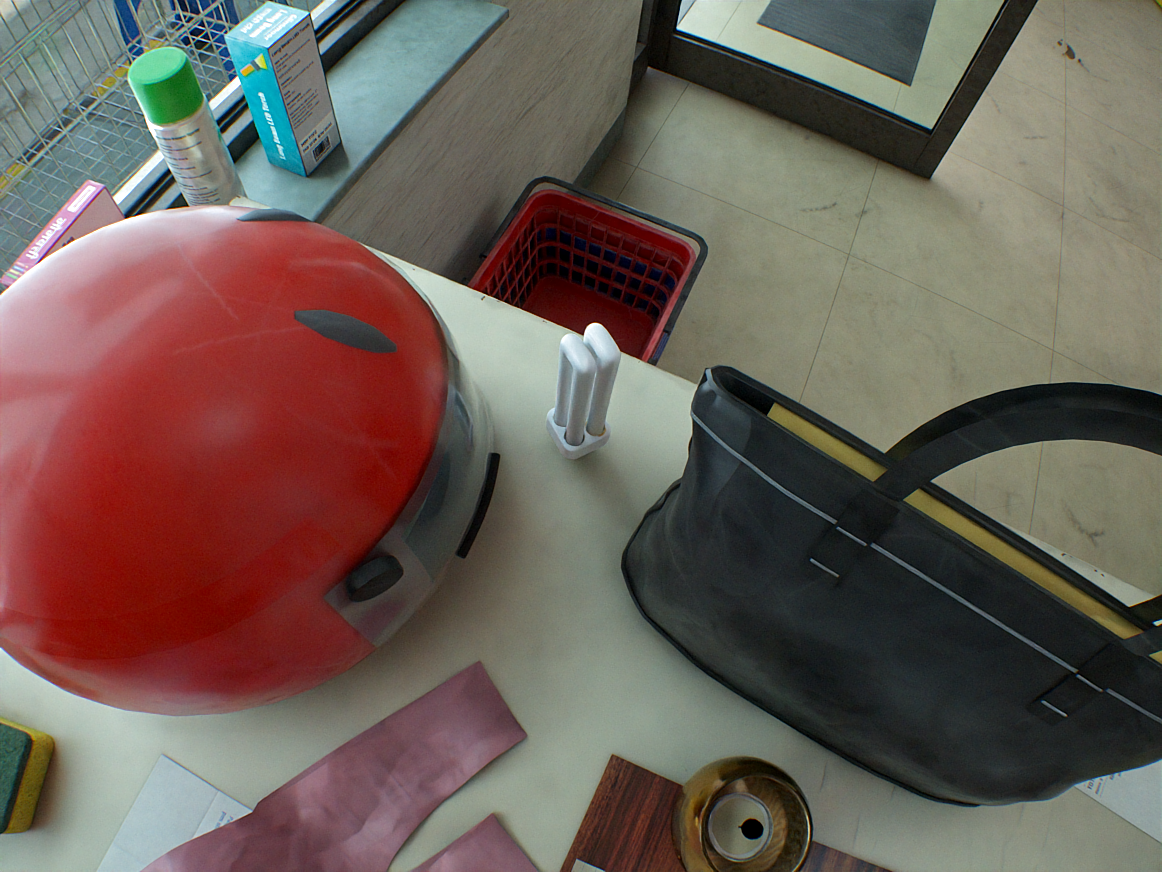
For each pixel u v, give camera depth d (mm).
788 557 315
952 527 276
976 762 332
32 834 366
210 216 285
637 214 1213
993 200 1926
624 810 407
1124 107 2258
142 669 268
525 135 1251
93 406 230
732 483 312
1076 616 261
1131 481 1560
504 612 455
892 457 282
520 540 477
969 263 1805
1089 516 1509
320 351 273
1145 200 2030
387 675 432
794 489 296
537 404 521
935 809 419
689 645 420
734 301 1675
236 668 290
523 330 547
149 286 249
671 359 1591
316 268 288
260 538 261
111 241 263
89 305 242
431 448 323
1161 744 271
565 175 1582
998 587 273
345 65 830
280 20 612
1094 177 2041
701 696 442
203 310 251
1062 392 204
